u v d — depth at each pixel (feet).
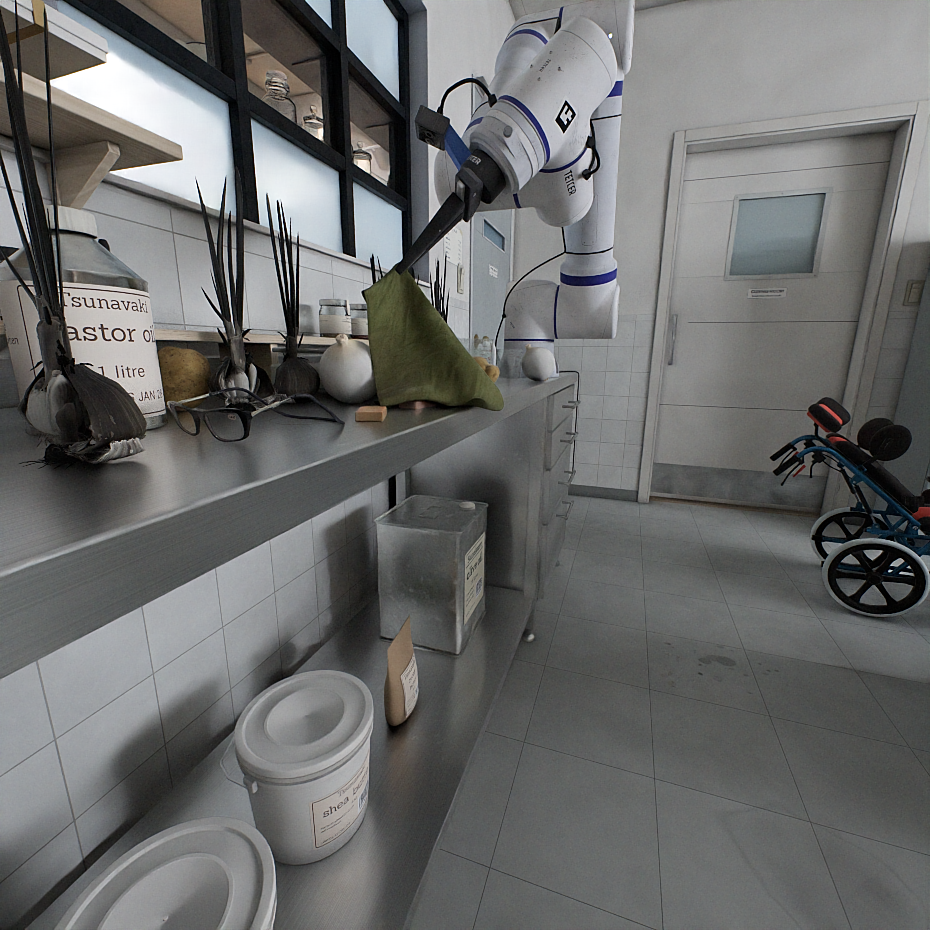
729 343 8.983
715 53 7.765
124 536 0.649
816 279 8.330
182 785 2.747
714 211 8.602
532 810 3.164
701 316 9.037
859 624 5.407
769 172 8.217
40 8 1.532
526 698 4.187
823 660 4.760
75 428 0.979
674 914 2.587
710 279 8.855
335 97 4.228
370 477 1.277
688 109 8.048
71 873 2.330
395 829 2.509
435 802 2.662
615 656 4.783
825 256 8.218
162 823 2.526
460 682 3.630
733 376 9.082
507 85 2.820
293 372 2.066
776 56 7.524
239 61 3.135
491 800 3.231
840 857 2.892
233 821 1.897
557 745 3.690
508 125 1.884
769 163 8.190
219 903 1.626
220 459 1.049
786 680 4.460
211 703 3.080
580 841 2.967
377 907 2.157
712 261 8.782
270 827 2.274
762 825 3.082
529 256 9.414
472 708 3.367
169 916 1.589
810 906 2.632
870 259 8.028
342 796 2.327
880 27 7.064
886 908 2.627
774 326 8.687
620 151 8.509
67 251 1.233
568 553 7.224
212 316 2.833
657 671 4.564
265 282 3.214
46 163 1.977
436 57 5.425
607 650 4.878
